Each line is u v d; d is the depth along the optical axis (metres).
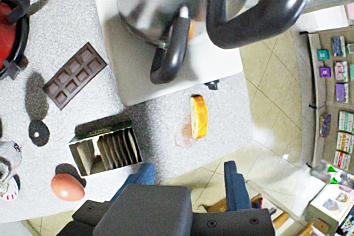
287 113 1.732
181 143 0.373
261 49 1.463
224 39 0.087
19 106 0.248
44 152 0.281
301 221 0.952
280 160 1.847
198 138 0.362
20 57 0.227
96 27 0.275
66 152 0.298
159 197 0.064
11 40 0.187
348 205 1.896
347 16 2.132
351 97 1.367
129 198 0.064
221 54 0.291
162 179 0.375
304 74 1.748
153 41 0.221
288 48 1.586
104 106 0.310
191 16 0.148
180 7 0.138
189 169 0.392
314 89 1.878
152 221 0.051
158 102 0.342
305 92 1.805
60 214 1.137
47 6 0.229
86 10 0.261
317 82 1.627
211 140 0.396
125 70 0.248
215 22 0.099
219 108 0.387
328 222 1.996
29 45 0.234
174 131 0.363
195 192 1.512
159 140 0.356
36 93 0.258
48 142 0.282
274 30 0.058
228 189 0.113
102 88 0.303
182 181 1.443
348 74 1.328
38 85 0.257
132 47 0.244
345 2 0.812
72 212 1.173
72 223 0.069
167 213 0.055
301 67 1.709
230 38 0.083
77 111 0.294
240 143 0.426
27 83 0.247
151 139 0.351
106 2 0.215
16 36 0.198
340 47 1.280
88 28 0.271
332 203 2.173
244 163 1.637
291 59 1.626
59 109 0.278
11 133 0.247
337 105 1.607
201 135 0.357
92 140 0.312
